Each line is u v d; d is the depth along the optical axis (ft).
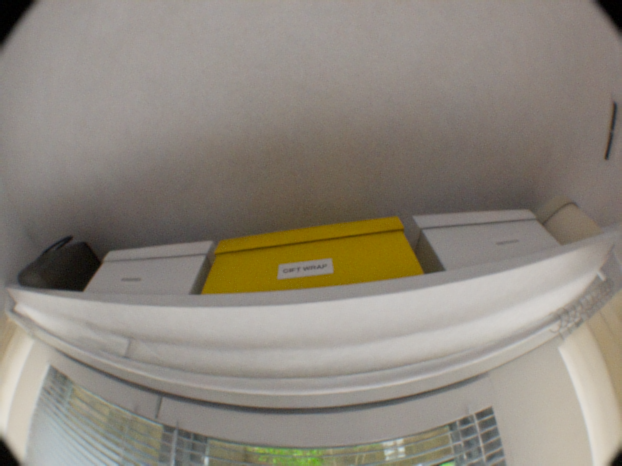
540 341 1.150
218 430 1.044
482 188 1.678
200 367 1.288
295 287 0.999
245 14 0.876
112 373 1.323
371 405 1.229
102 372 1.356
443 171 1.597
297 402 1.257
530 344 1.173
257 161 1.541
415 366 0.872
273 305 0.805
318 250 1.175
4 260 1.123
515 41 0.794
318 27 0.972
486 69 1.030
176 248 1.338
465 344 1.207
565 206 1.088
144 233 1.885
